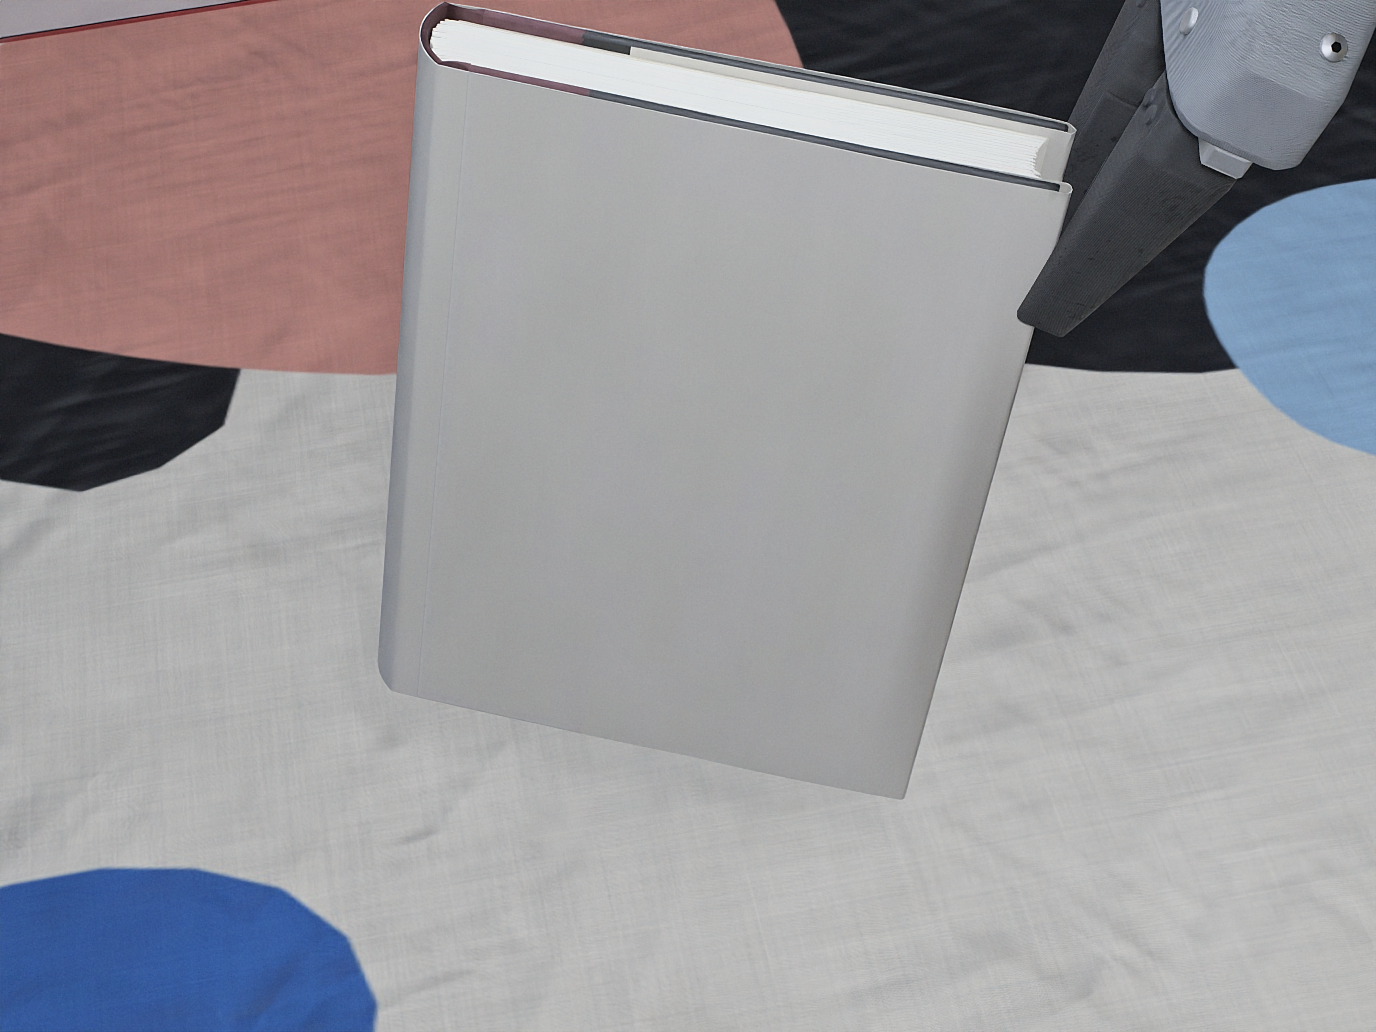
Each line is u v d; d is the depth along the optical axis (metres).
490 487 0.738
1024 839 1.146
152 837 1.183
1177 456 1.315
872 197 0.652
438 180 0.671
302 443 1.370
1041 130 0.659
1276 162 0.592
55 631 1.282
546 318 0.695
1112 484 1.304
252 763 1.211
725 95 0.657
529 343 0.701
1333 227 1.438
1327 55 0.581
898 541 0.726
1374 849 1.128
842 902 1.128
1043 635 1.233
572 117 0.651
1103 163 0.639
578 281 0.685
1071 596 1.250
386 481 1.344
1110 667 1.215
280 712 1.233
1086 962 1.097
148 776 1.209
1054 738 1.187
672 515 0.733
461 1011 1.102
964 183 0.645
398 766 1.203
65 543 1.327
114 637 1.276
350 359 1.416
